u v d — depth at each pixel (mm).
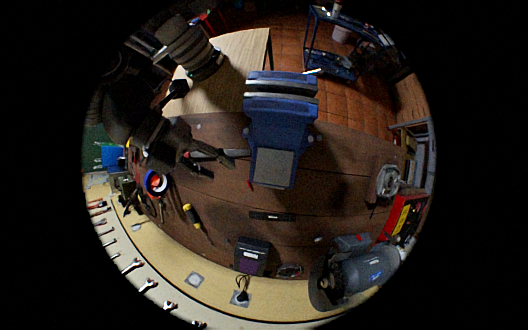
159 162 67
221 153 141
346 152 235
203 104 363
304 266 266
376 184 188
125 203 421
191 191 326
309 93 121
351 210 233
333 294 75
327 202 250
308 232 262
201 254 351
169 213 367
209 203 314
